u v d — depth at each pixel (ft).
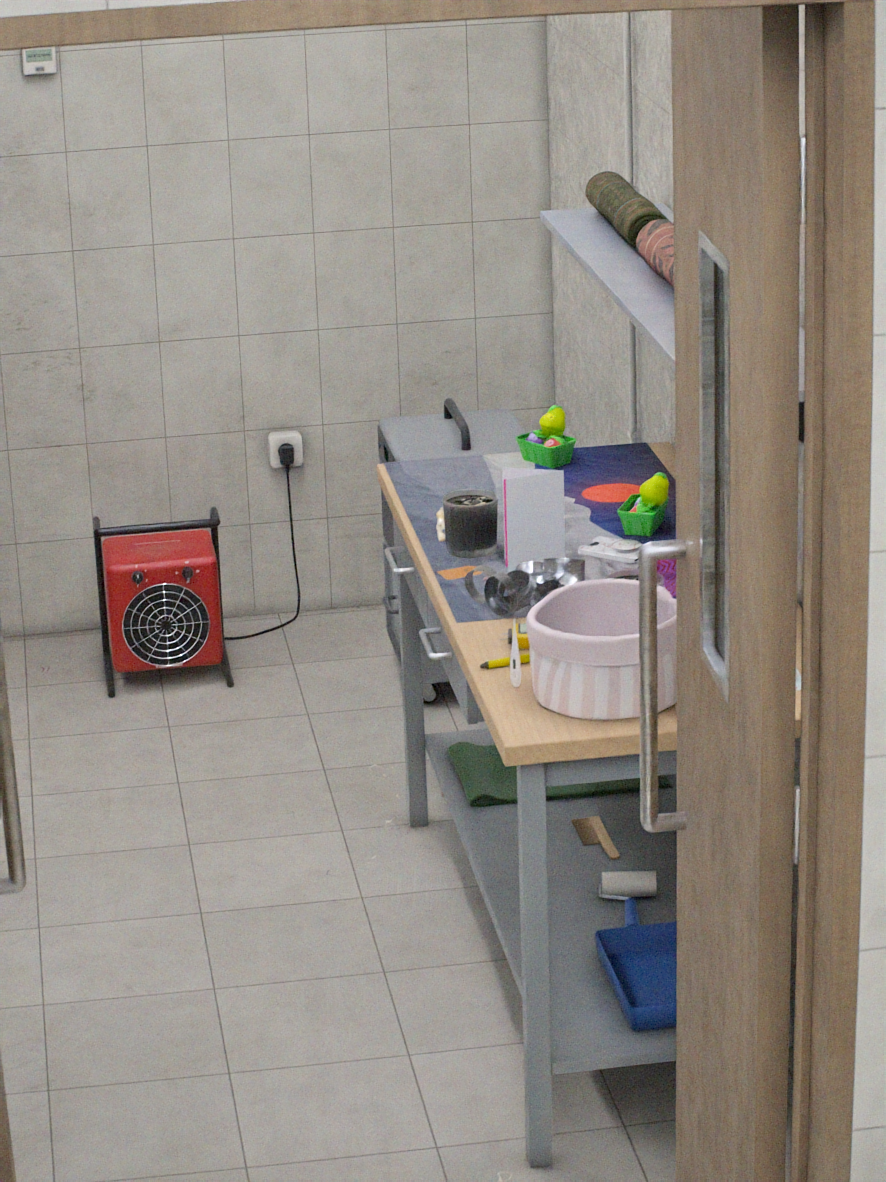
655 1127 15.693
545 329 23.212
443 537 17.324
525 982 14.933
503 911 16.886
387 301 22.916
